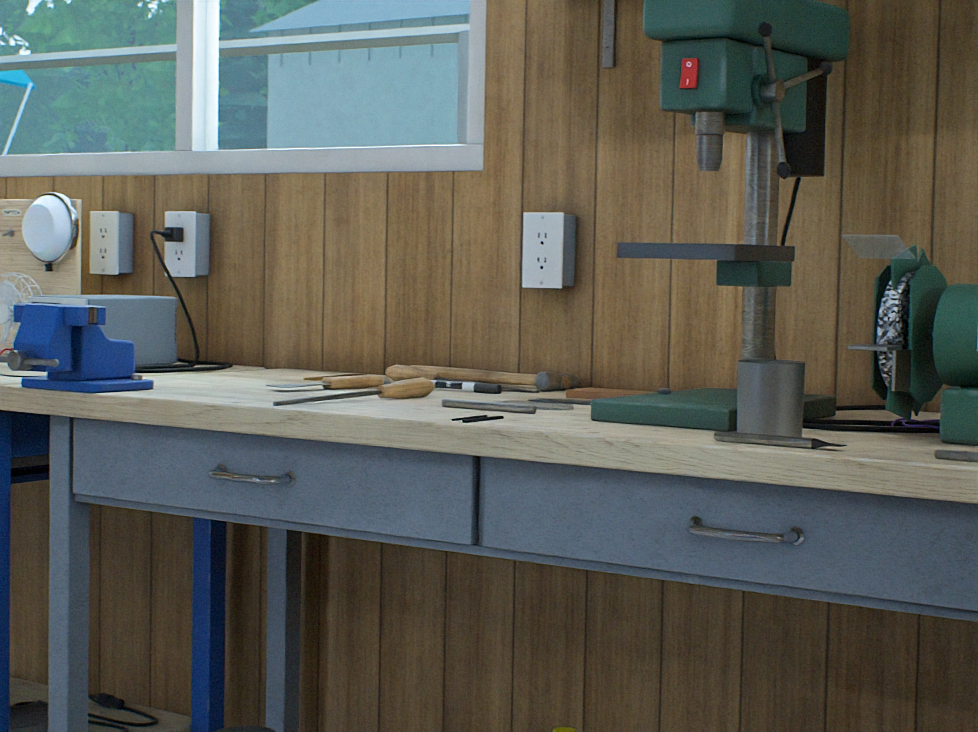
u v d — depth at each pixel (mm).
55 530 2791
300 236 3266
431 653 3132
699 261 2808
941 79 2577
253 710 3373
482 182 3035
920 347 2207
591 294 2922
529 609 3013
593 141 2909
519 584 3022
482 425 2261
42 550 3687
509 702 3042
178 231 3353
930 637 2617
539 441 2208
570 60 2928
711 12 2282
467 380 2907
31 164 3678
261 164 3326
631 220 2874
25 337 2655
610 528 2220
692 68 2317
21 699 3495
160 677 3509
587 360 2930
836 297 2681
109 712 3410
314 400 2532
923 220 2600
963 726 2594
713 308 2797
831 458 1990
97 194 3559
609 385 2909
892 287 2192
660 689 2876
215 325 3392
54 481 2788
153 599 3512
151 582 3513
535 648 3009
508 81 2998
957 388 2139
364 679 3219
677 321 2834
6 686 2922
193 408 2535
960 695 2595
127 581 3551
